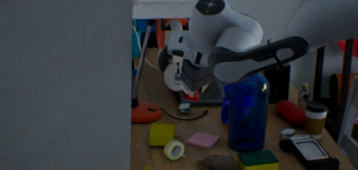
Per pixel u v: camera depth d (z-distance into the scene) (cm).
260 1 460.4
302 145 270.6
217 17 221.7
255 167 258.9
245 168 258.1
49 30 208.4
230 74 219.4
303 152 267.4
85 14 208.4
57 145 219.2
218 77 221.6
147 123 288.6
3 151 217.6
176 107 301.0
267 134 284.0
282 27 467.5
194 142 274.9
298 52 211.5
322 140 281.3
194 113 297.0
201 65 236.3
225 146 275.2
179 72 258.0
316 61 471.9
